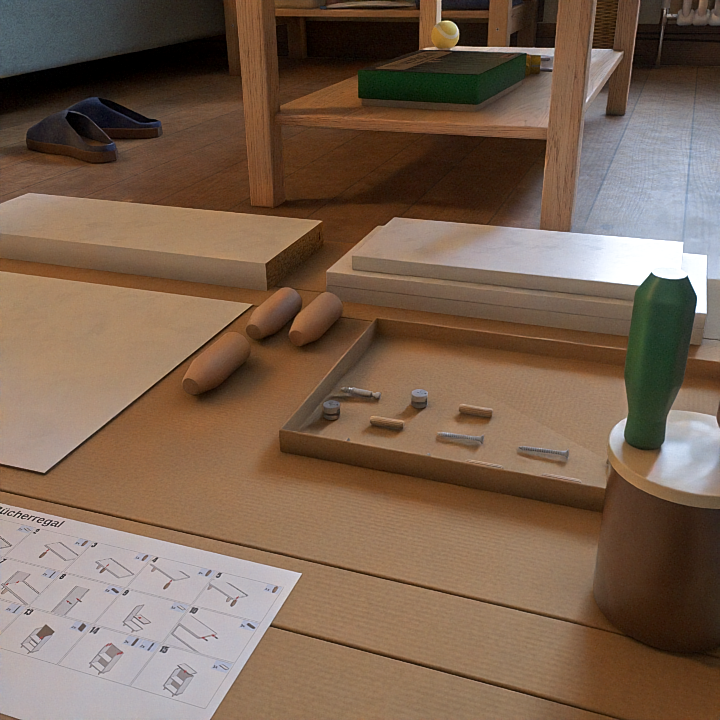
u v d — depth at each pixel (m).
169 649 0.515
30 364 0.866
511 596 0.552
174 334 0.927
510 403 0.776
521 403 0.776
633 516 0.484
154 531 0.620
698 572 0.476
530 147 1.771
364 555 0.591
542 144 1.794
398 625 0.530
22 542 0.611
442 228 1.085
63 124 1.738
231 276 1.056
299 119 1.336
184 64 3.096
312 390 0.765
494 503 0.643
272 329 0.908
